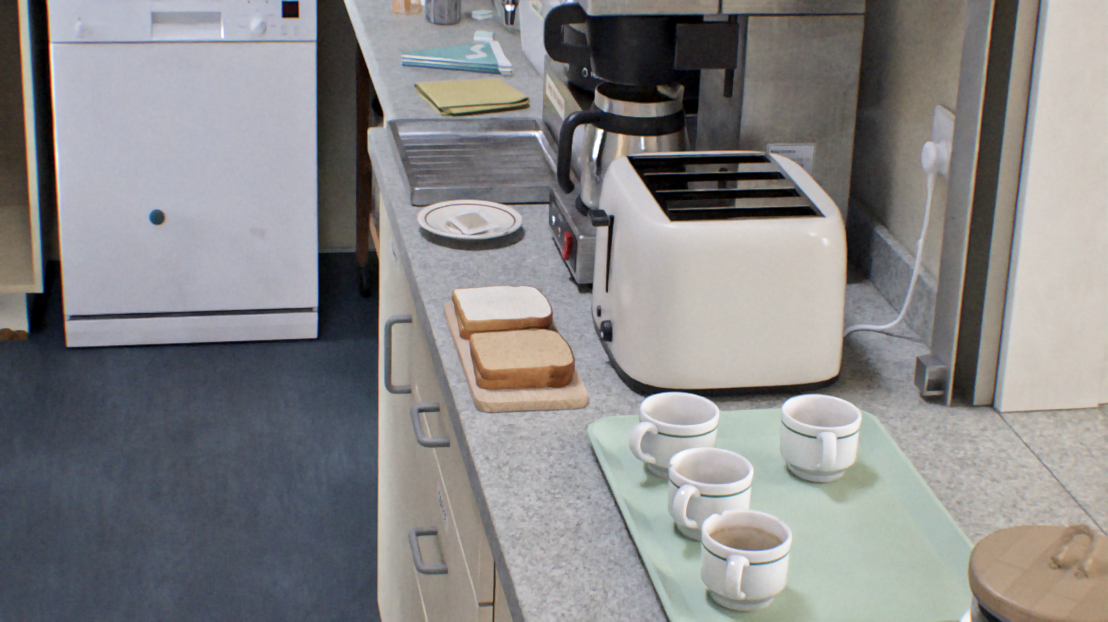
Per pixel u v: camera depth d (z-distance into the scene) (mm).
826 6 2486
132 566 3765
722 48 2482
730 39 2481
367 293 5035
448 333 2416
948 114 2374
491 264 2636
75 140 4497
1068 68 2144
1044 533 1155
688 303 2221
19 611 3600
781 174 2386
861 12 2498
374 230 4610
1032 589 1094
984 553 1130
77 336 4659
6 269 4710
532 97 3366
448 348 2374
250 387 4526
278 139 4586
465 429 2174
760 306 2236
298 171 4621
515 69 3524
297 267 4698
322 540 3888
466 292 2440
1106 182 2198
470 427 2177
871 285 2624
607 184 2375
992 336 2258
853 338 2455
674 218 2225
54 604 3627
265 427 4339
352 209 5318
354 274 5196
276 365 4644
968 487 2095
